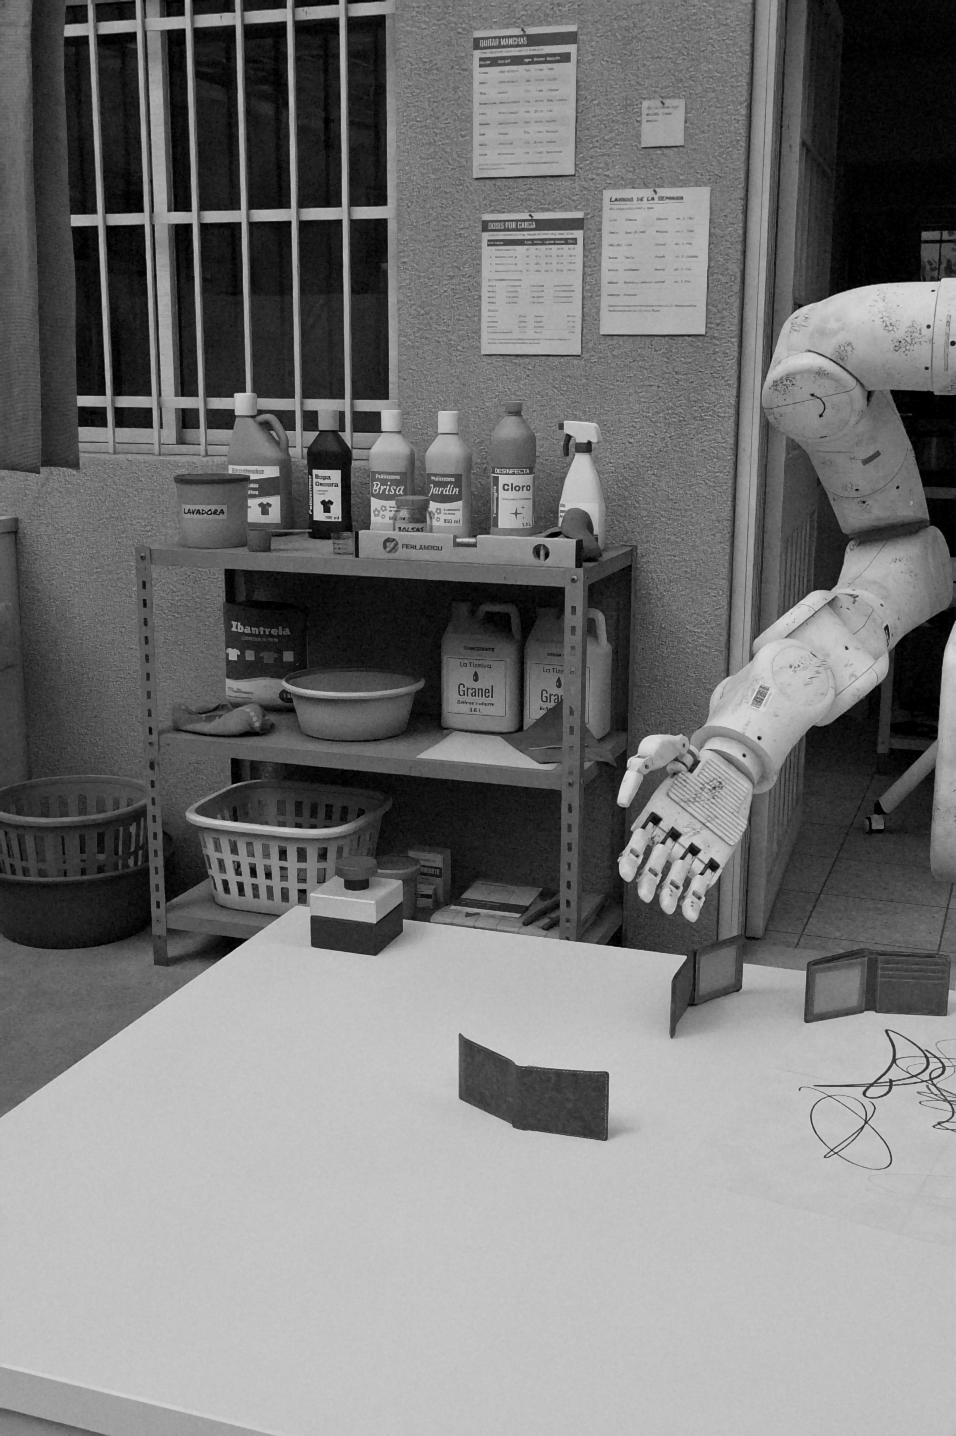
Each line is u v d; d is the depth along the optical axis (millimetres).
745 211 3112
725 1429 843
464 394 3368
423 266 3339
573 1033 1331
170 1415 860
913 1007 1370
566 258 3232
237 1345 912
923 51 6337
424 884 3484
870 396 1491
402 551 3061
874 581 1516
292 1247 1012
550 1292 965
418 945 1527
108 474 3698
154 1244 1015
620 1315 942
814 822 4498
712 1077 1251
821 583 5556
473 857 3591
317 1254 1004
